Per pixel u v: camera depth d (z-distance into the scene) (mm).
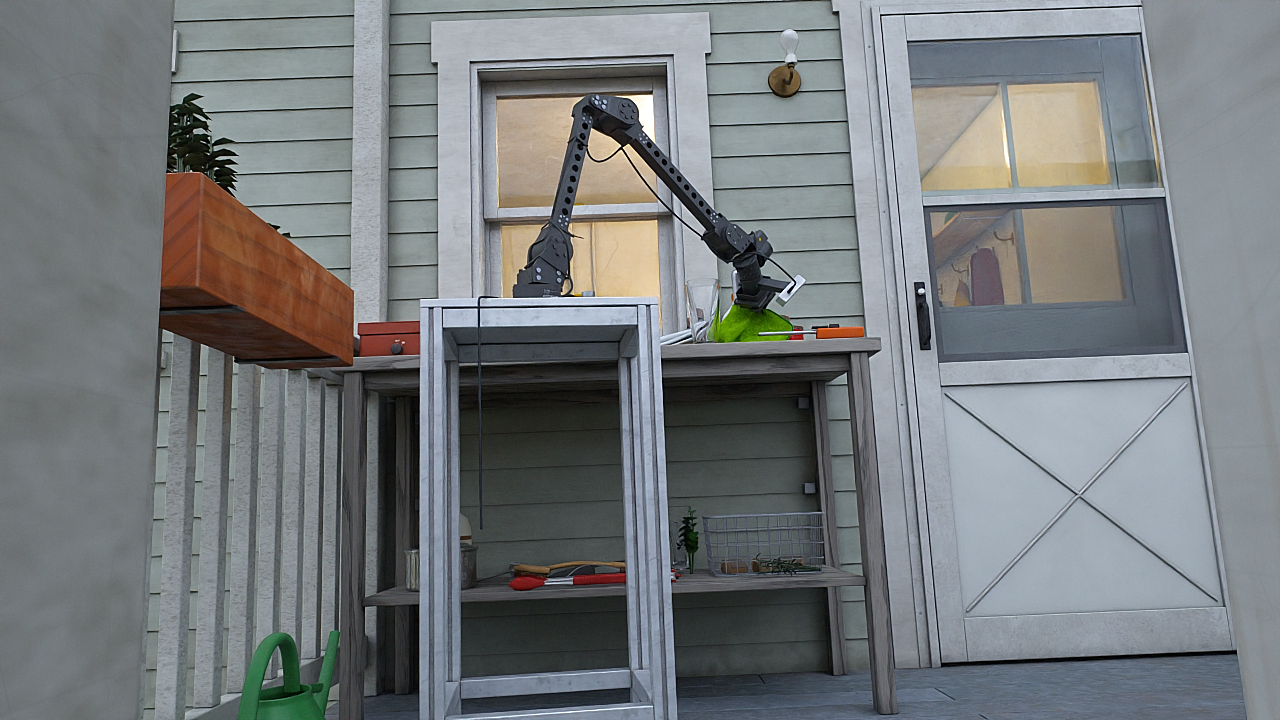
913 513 2562
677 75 2789
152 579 2536
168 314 1200
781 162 2761
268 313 1302
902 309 2652
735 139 2771
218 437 1614
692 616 2530
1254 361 76
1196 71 82
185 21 2829
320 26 2827
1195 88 82
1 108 63
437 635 1506
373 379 2112
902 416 2609
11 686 62
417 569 2126
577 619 2527
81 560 71
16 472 64
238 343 1435
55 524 68
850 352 2111
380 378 2113
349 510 2036
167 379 2635
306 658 2037
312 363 1645
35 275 66
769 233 2721
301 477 1991
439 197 2717
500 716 1499
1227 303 79
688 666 2505
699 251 2693
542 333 1876
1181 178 85
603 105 1954
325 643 2164
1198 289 83
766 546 2563
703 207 2117
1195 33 82
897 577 2535
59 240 69
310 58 2808
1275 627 74
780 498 2588
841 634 2448
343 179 2742
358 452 2058
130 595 77
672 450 2606
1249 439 77
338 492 2237
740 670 2504
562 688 1854
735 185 2743
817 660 2510
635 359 1992
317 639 2051
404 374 2115
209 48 2809
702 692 2283
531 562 2550
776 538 2568
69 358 70
